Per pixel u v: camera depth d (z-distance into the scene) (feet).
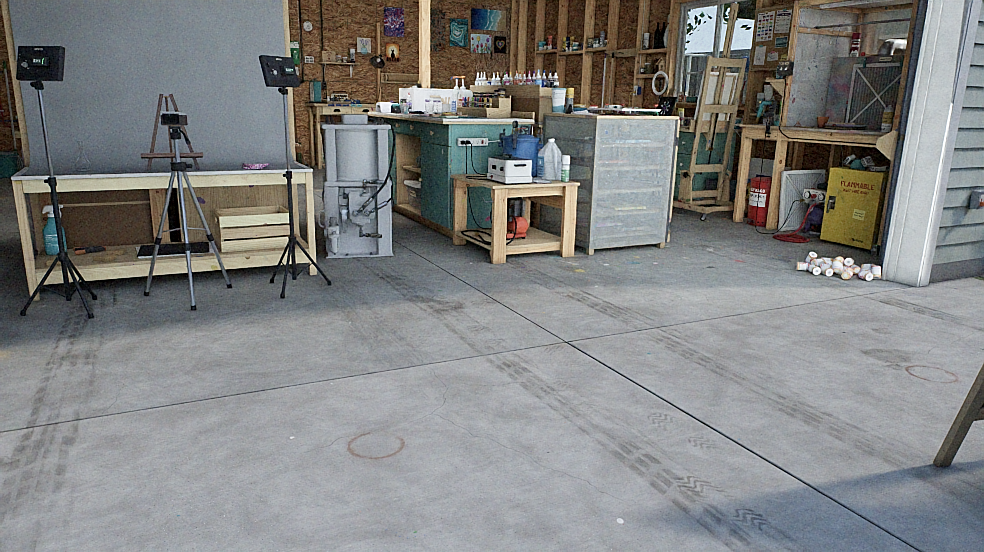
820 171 19.124
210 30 12.738
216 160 13.048
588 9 30.135
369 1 32.799
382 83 33.999
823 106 20.633
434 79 35.128
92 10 11.869
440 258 14.785
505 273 13.640
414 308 11.269
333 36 32.450
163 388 8.040
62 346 9.280
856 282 13.527
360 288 12.365
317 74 32.536
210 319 10.509
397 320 10.650
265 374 8.502
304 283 12.612
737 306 11.763
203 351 9.210
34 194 12.166
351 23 32.672
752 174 22.478
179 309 10.957
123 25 12.118
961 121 12.787
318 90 31.324
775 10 21.249
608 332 10.307
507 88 18.041
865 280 13.697
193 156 11.963
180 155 11.850
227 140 13.299
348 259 14.519
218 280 12.689
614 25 28.871
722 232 18.432
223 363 8.818
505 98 17.696
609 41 28.947
